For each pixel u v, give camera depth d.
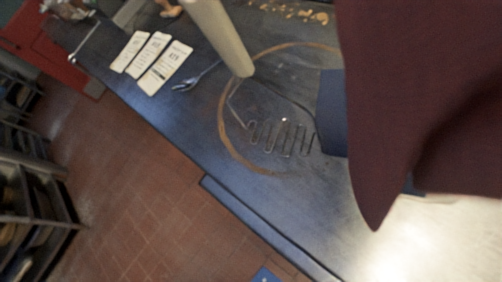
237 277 1.098
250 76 0.190
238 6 0.450
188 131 0.385
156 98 0.455
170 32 0.527
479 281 0.171
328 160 0.268
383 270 0.200
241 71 0.178
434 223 0.194
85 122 2.316
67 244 1.793
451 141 0.051
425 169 0.070
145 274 1.342
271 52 0.365
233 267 1.127
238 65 0.171
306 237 0.249
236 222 1.211
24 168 1.734
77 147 2.222
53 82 3.370
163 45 0.514
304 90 0.315
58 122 2.688
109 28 0.732
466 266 0.176
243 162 0.318
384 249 0.206
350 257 0.219
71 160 2.197
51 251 1.557
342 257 0.223
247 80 0.367
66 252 1.768
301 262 0.300
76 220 1.837
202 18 0.133
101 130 2.103
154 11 0.616
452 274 0.178
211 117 0.373
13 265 1.562
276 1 0.405
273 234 0.333
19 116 3.157
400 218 0.209
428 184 0.068
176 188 1.466
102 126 2.119
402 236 0.203
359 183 0.138
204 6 0.123
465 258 0.178
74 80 2.033
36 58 1.704
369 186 0.114
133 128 1.878
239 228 1.192
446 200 0.196
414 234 0.198
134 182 1.655
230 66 0.177
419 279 0.185
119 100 2.137
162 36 0.532
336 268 0.222
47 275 1.787
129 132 1.883
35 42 1.653
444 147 0.055
